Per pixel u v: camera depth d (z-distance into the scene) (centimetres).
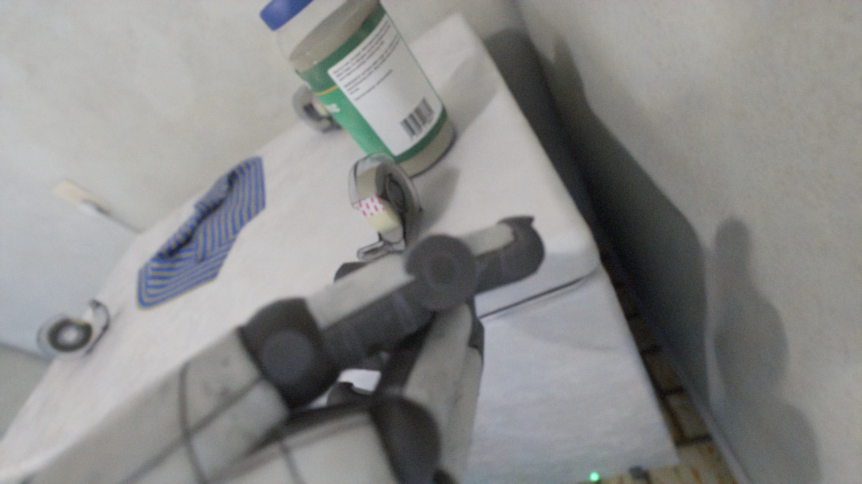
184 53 70.2
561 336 31.5
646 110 31.3
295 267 39.2
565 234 23.3
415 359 10.9
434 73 49.7
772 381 32.3
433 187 34.0
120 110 77.2
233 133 82.6
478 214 28.6
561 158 93.1
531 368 35.7
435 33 59.1
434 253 11.1
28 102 74.7
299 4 25.7
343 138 53.8
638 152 39.0
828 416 25.1
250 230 52.4
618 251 94.0
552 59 59.8
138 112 77.8
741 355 37.3
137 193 92.6
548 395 41.2
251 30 68.1
